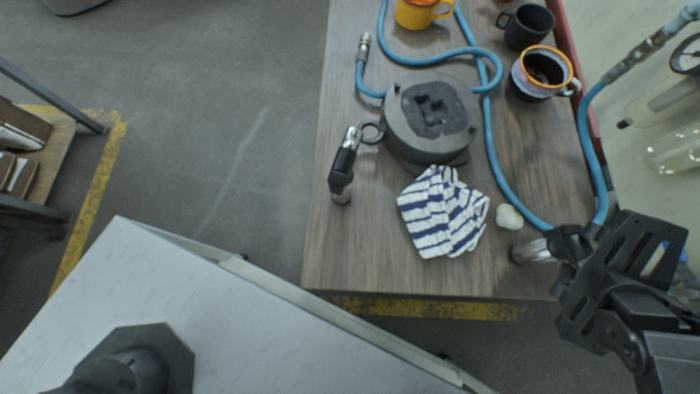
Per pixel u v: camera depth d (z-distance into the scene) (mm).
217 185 1442
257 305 538
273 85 1663
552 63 575
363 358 518
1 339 1171
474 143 560
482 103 594
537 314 1319
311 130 1577
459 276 473
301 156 1521
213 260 1320
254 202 1423
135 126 1526
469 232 464
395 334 1258
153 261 554
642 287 234
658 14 421
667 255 249
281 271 1320
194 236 1351
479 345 1262
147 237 569
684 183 377
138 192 1407
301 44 1776
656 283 256
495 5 693
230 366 503
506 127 577
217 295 540
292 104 1626
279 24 1821
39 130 1301
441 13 643
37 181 1277
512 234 502
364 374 510
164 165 1462
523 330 1292
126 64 1655
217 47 1733
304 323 532
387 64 614
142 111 1559
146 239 567
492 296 466
